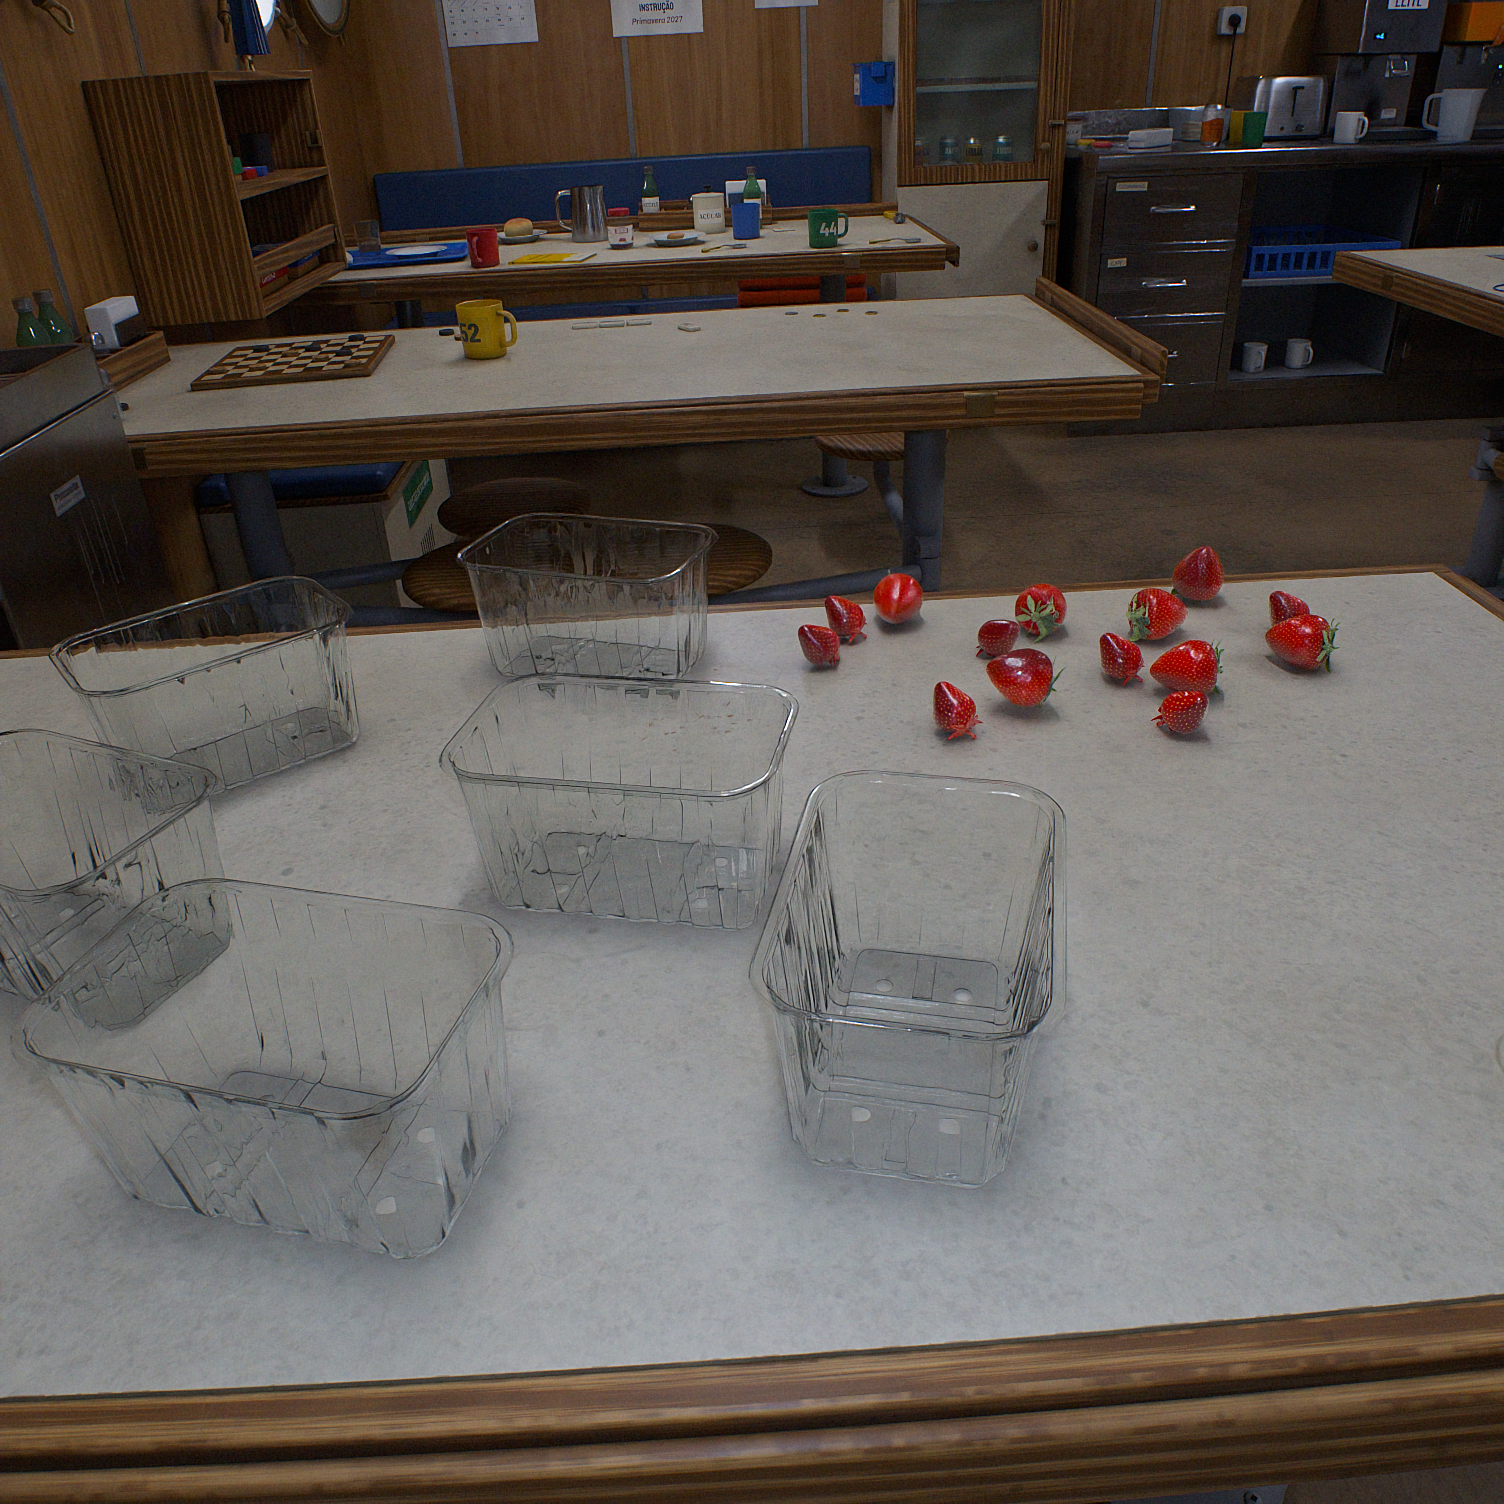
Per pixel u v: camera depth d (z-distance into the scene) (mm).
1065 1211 497
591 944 665
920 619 1024
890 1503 439
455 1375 446
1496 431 2641
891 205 3659
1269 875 690
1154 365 1761
